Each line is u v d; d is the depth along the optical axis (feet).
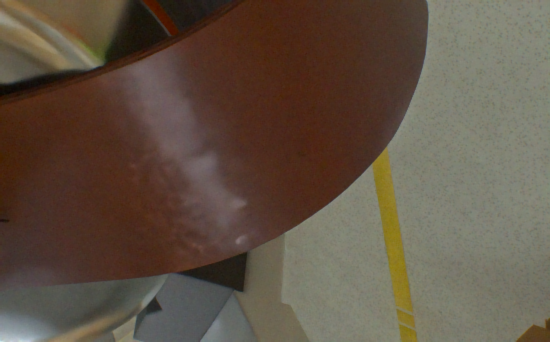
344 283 8.286
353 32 0.384
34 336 0.439
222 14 0.348
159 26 0.411
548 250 6.702
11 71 0.369
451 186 6.989
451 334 7.732
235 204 0.374
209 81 0.353
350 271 8.160
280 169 0.374
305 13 0.366
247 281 0.494
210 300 0.498
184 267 0.387
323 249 8.249
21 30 0.368
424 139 6.941
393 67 0.407
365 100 0.390
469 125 6.623
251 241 0.381
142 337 0.525
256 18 0.354
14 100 0.359
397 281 7.839
